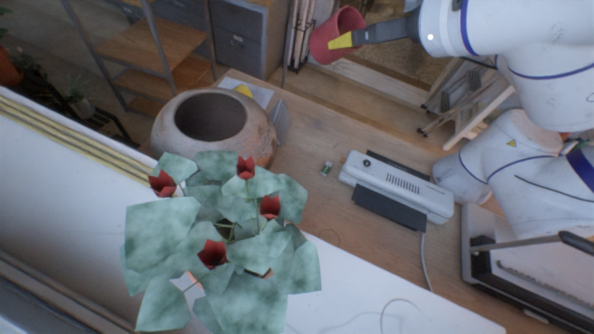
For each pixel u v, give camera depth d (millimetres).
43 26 2057
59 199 339
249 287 198
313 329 303
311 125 883
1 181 340
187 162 223
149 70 1315
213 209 216
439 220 707
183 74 1637
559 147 587
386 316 326
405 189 696
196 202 179
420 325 327
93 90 1747
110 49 1325
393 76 2585
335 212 694
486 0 230
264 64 1101
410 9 334
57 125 397
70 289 278
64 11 2230
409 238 687
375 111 2182
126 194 360
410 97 2411
